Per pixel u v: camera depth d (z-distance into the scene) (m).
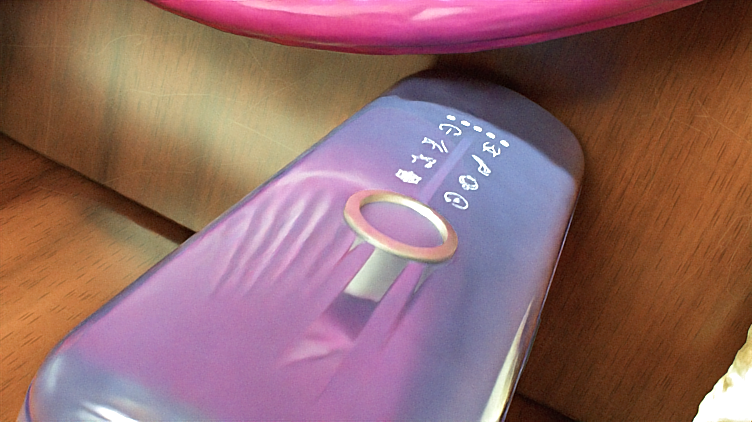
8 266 0.231
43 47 0.269
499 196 0.157
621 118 0.213
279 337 0.099
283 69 0.242
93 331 0.095
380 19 0.181
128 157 0.271
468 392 0.108
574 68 0.213
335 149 0.156
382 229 0.130
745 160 0.206
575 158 0.199
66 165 0.282
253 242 0.118
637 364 0.234
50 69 0.271
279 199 0.133
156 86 0.258
